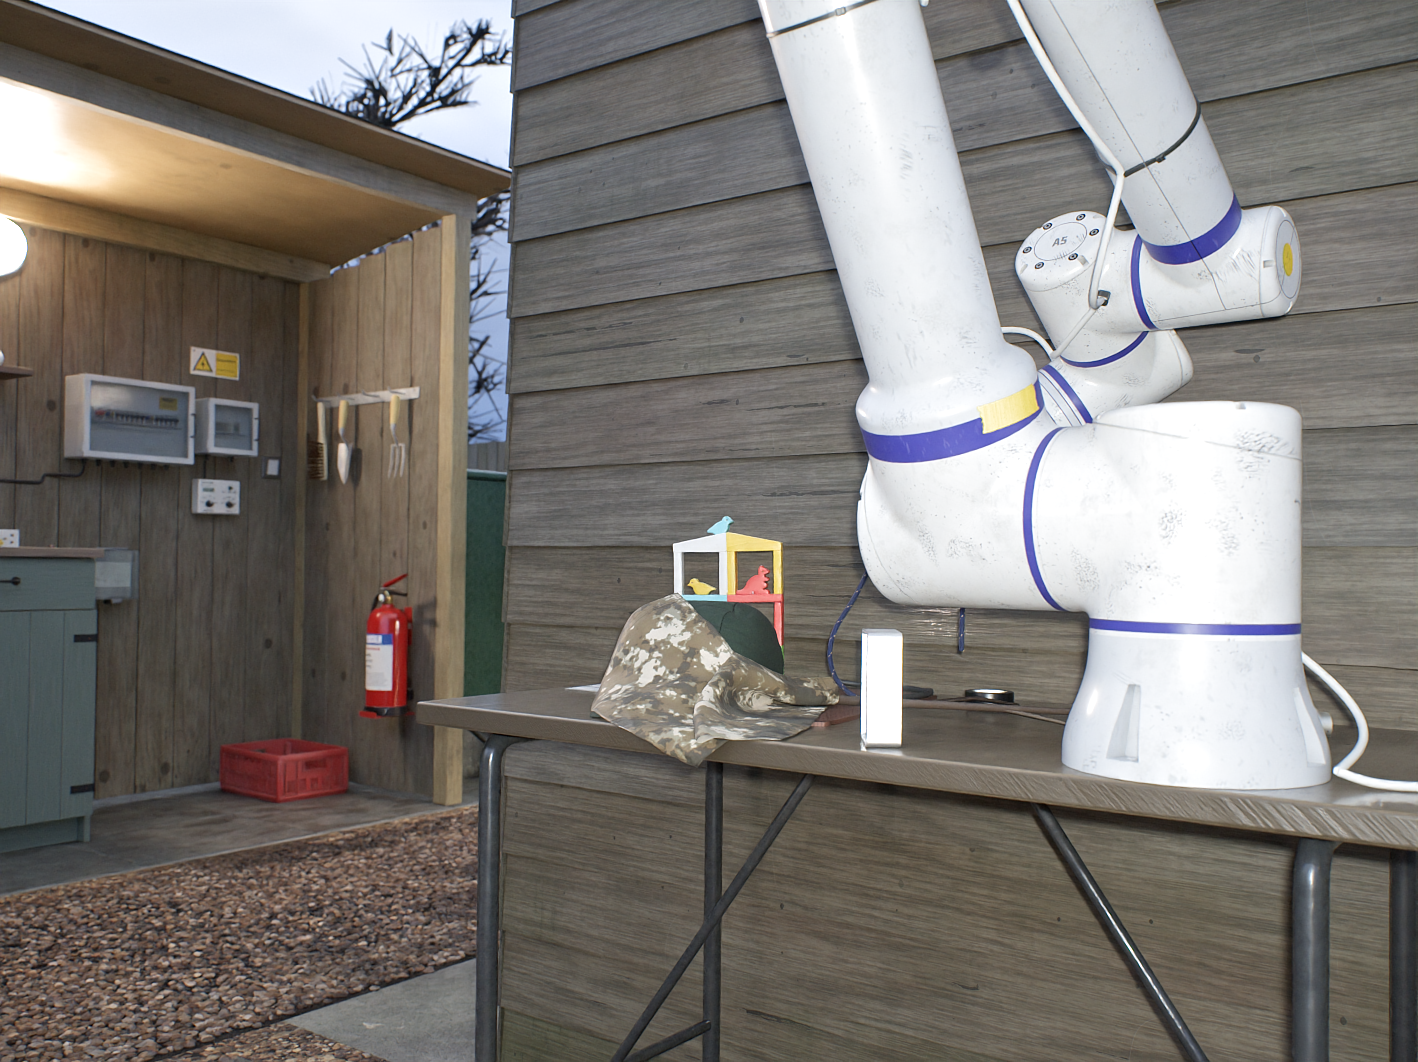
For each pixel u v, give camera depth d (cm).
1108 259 120.5
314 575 499.6
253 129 390.0
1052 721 121.9
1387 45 131.0
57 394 431.8
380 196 434.7
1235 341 139.9
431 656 457.2
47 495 429.1
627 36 193.8
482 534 518.3
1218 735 91.6
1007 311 155.6
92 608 386.9
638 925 188.8
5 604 366.5
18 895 327.0
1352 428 132.8
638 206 191.6
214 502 473.6
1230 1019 138.7
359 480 484.1
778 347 175.8
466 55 2276.7
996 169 157.3
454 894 331.7
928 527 107.4
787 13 93.9
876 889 164.9
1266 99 138.6
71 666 381.8
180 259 468.0
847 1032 167.4
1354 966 131.2
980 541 105.2
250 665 491.2
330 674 492.1
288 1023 238.9
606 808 193.5
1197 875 140.4
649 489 189.7
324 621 495.1
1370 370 131.5
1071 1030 148.9
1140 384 130.2
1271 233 111.7
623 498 192.6
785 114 176.6
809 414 172.7
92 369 441.6
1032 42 95.1
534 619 202.7
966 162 159.9
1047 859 150.8
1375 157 131.5
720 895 172.8
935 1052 159.7
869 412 106.8
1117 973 145.5
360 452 484.1
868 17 92.5
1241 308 115.1
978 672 157.3
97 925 301.0
